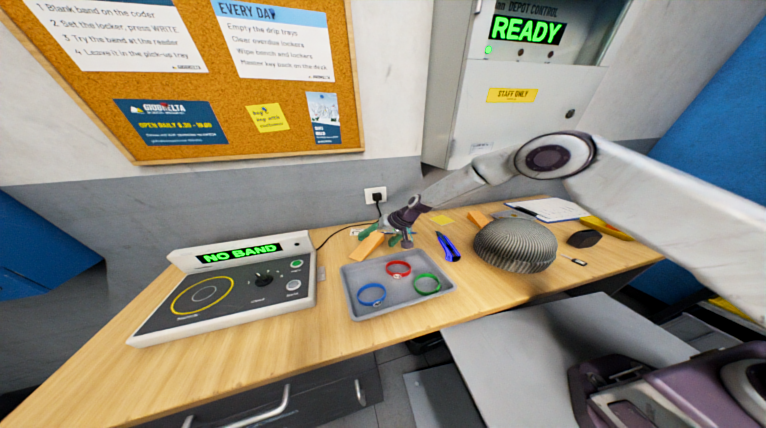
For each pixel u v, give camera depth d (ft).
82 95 1.239
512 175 0.819
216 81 1.367
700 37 2.306
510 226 1.606
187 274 1.574
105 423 0.848
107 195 1.642
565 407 1.034
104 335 1.223
